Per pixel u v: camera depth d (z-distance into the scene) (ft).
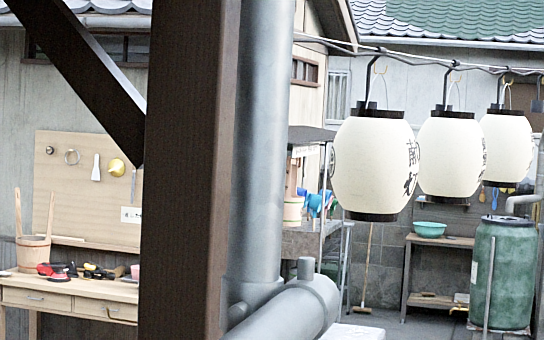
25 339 19.483
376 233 28.400
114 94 3.993
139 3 16.210
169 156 3.822
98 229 18.674
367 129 5.449
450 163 6.538
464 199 6.705
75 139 18.706
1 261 19.520
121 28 16.298
